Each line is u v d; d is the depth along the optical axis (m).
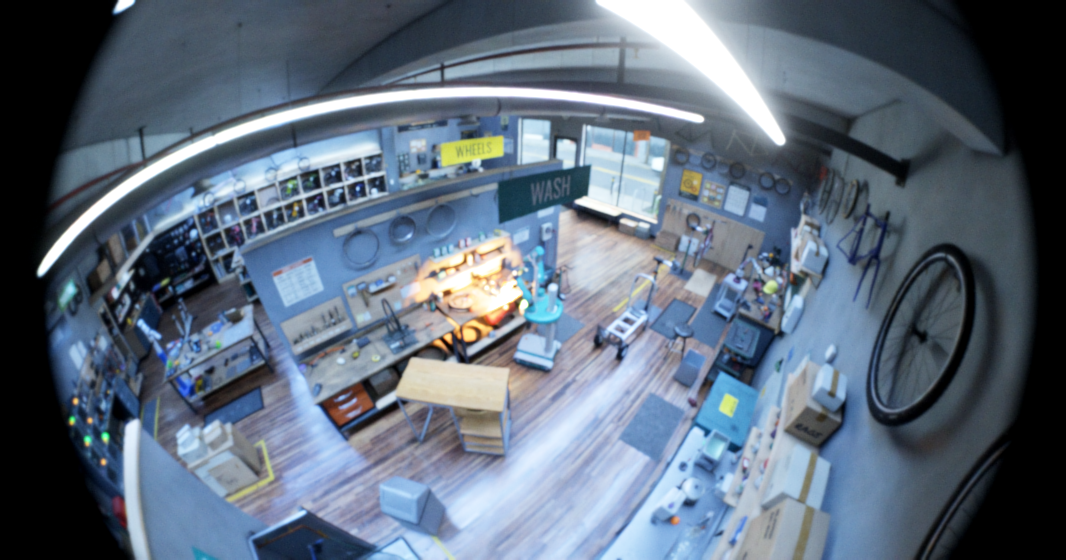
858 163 1.723
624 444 3.160
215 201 4.696
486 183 3.859
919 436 0.297
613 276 6.317
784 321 2.893
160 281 3.707
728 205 6.291
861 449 0.596
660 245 7.618
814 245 2.366
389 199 2.951
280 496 1.999
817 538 0.446
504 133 10.561
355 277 2.992
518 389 3.840
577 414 3.534
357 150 7.573
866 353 0.914
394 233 3.171
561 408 3.608
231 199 5.138
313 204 7.015
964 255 0.246
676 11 0.142
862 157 0.985
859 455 0.587
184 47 0.394
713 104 1.552
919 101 0.279
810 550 0.421
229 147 1.474
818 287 2.327
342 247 2.753
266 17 0.692
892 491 0.290
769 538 0.547
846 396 0.946
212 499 0.731
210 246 4.980
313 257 2.535
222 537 0.573
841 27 0.333
